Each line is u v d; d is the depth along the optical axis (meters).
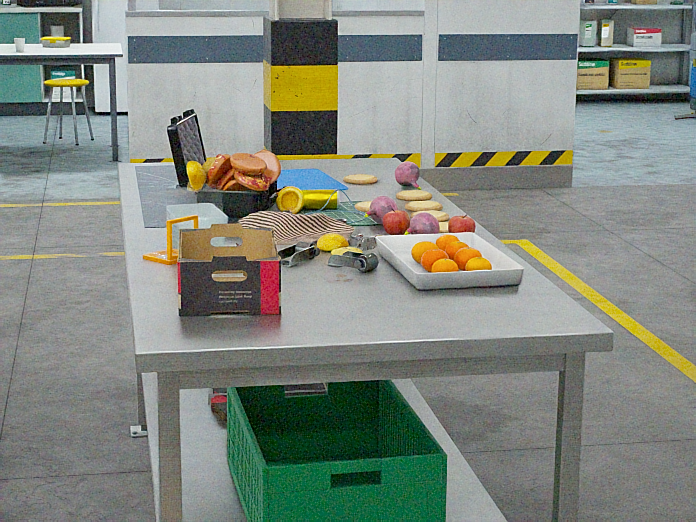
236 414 3.330
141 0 11.560
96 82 11.655
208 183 3.623
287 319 2.710
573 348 2.643
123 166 4.350
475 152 8.671
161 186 4.020
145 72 8.203
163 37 8.169
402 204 3.811
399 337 2.600
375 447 3.591
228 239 3.378
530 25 8.540
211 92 8.298
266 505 2.927
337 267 3.117
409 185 4.054
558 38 8.586
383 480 2.970
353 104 8.465
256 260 2.712
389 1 9.404
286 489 2.928
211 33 8.216
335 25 6.177
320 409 3.535
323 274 3.055
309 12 6.287
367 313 2.756
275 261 2.712
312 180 4.124
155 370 2.510
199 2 12.279
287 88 6.207
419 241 3.269
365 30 8.370
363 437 3.578
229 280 2.977
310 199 3.686
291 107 6.230
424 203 3.744
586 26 12.612
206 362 2.523
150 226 3.500
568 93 8.685
